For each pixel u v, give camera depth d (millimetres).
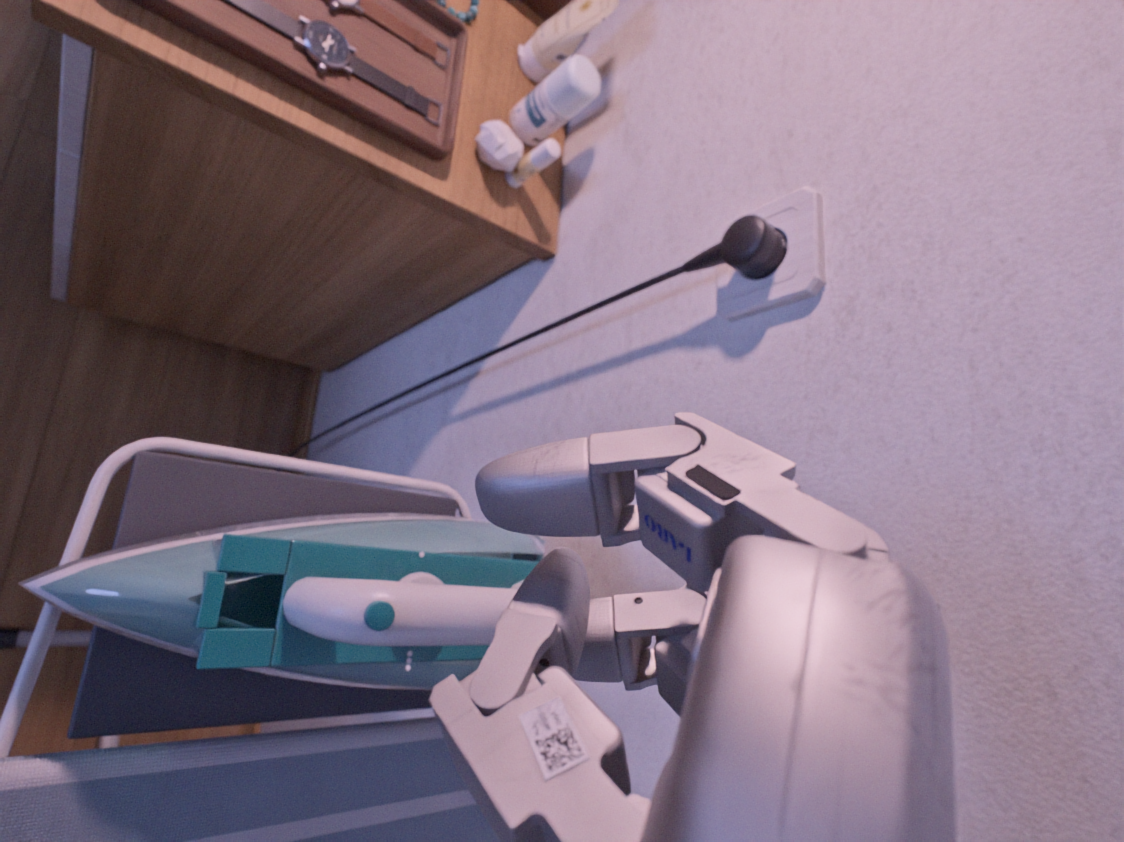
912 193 376
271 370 1225
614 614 180
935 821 76
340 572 327
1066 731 272
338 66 508
